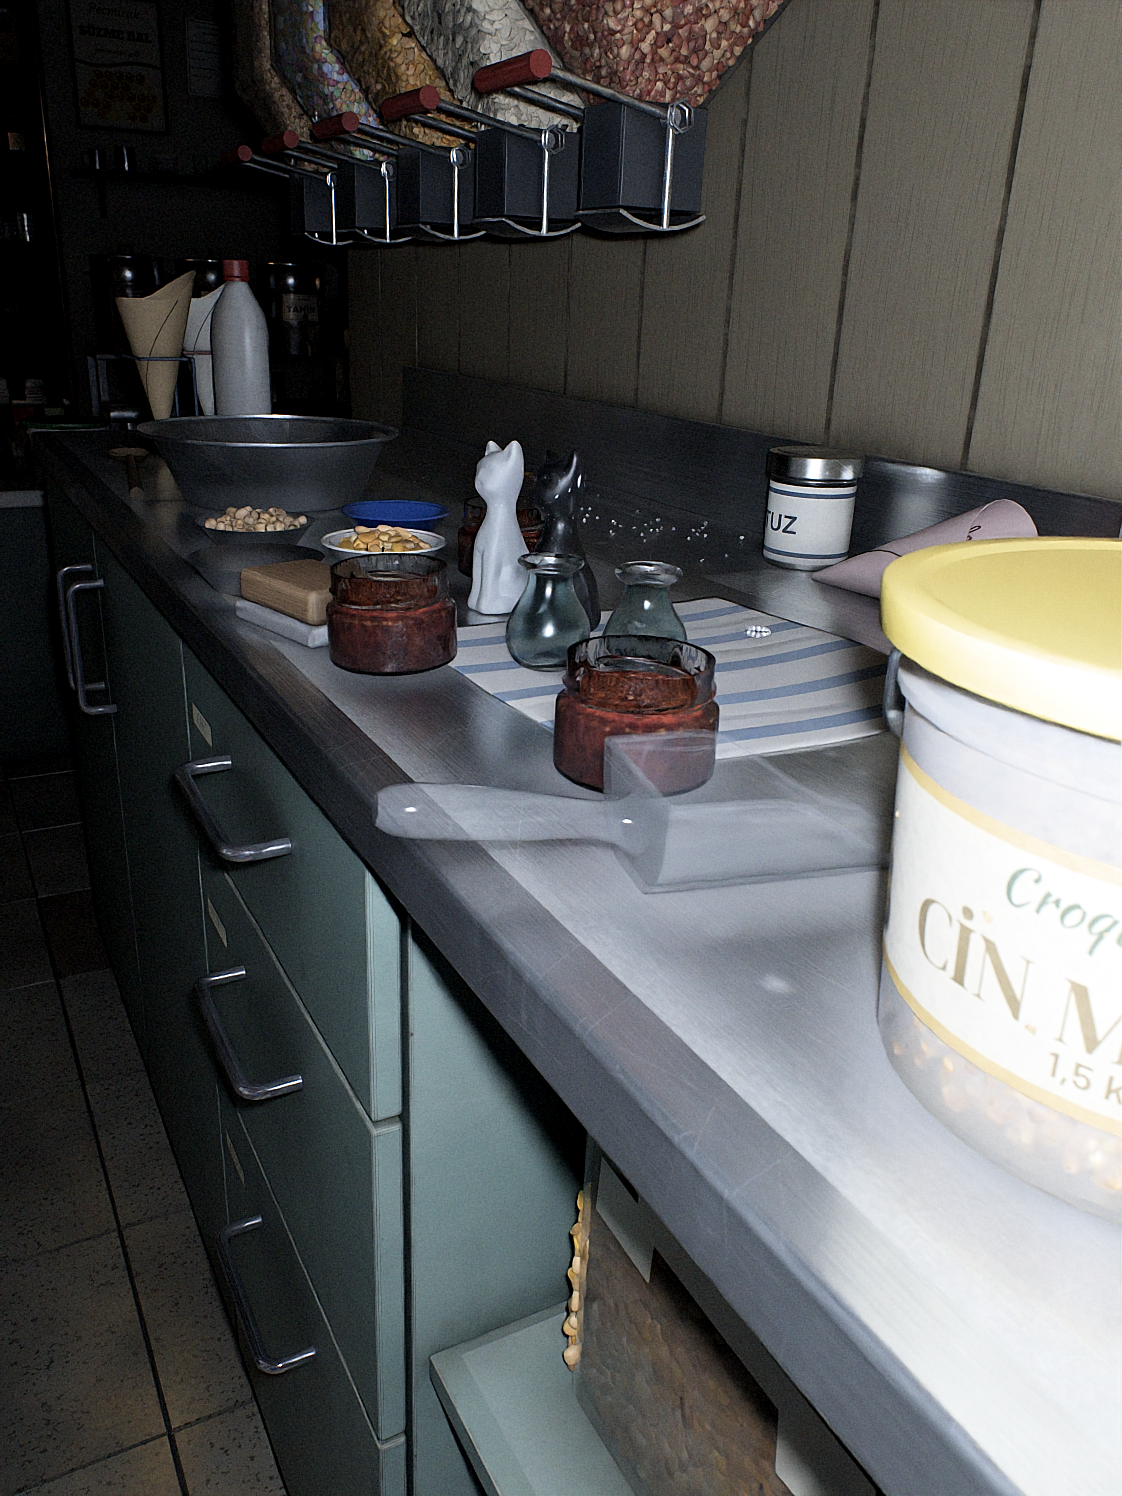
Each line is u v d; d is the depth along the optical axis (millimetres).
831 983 378
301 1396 887
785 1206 284
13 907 2099
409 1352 676
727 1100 321
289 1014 739
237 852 662
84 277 5304
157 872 1182
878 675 691
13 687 2672
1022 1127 292
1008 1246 275
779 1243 274
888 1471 247
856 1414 255
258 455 1055
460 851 457
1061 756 324
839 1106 320
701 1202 300
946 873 294
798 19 987
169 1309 1295
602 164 898
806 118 995
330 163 1400
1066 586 316
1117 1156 276
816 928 411
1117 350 773
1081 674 237
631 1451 611
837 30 950
